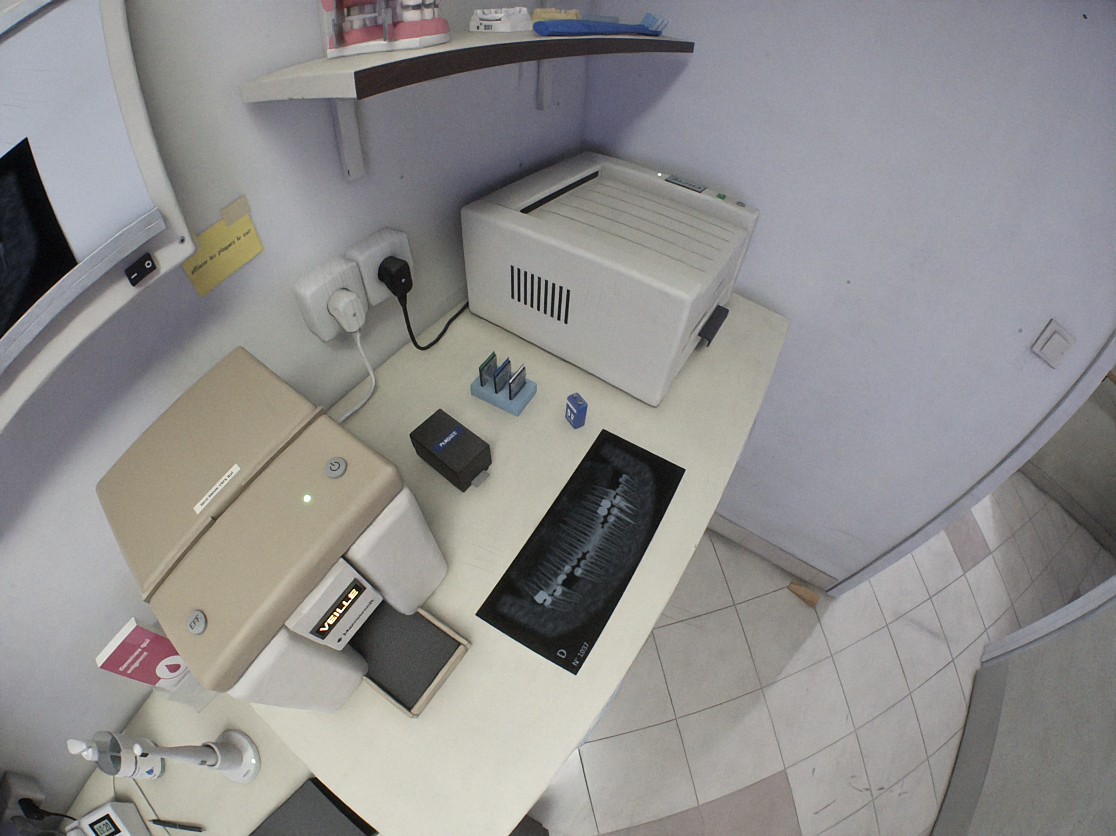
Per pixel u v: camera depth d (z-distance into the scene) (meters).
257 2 0.226
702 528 0.525
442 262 0.690
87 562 0.307
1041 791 0.331
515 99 0.612
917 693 1.037
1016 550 1.355
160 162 0.214
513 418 0.619
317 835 0.314
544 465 0.574
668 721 1.079
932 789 0.772
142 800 0.290
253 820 0.343
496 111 0.596
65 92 0.108
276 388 0.330
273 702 0.247
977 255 0.500
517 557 0.494
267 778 0.395
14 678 0.174
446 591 0.464
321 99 0.361
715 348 0.733
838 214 0.640
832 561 1.220
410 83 0.238
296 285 0.466
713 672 1.171
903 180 0.521
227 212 0.342
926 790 0.778
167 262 0.261
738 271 0.747
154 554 0.227
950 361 0.648
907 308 0.656
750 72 0.559
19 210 0.119
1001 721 0.724
